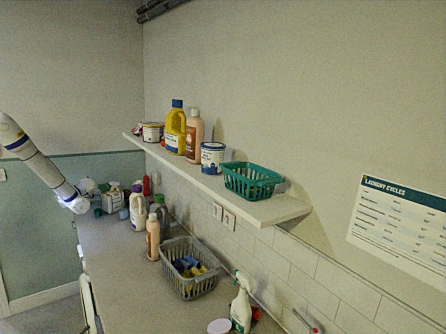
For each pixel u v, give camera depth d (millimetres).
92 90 1863
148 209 1913
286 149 918
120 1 1799
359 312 750
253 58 999
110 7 1777
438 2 532
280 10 865
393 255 661
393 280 671
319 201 830
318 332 788
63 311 2059
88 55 1787
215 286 1218
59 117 1798
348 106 714
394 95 618
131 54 1938
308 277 893
